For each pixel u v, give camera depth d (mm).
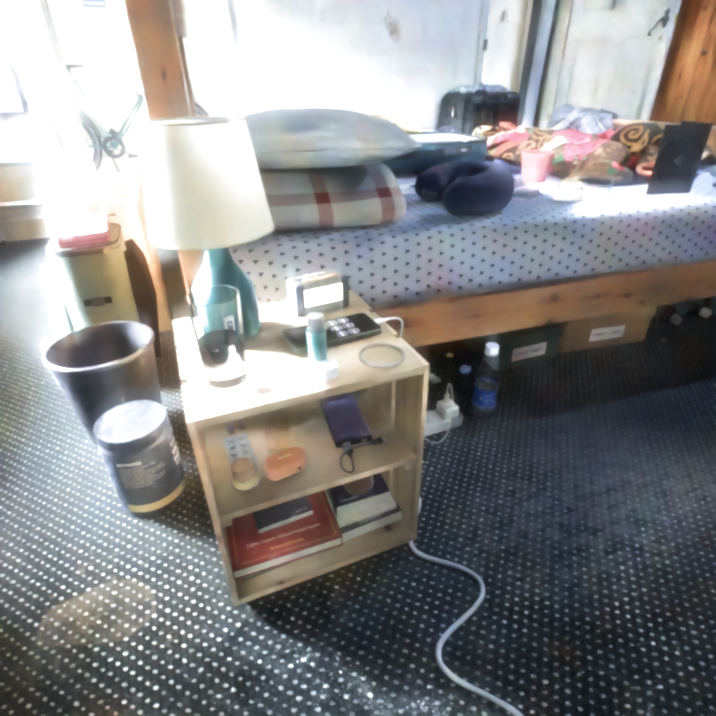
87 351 1189
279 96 2965
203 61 4664
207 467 688
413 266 1126
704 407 1268
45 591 834
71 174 2745
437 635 756
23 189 2692
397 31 3046
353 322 793
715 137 1885
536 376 1414
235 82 2826
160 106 784
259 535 829
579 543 902
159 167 593
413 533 880
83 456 1138
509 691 685
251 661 727
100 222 1324
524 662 719
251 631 767
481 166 1279
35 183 2700
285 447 805
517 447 1141
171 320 1794
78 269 1241
